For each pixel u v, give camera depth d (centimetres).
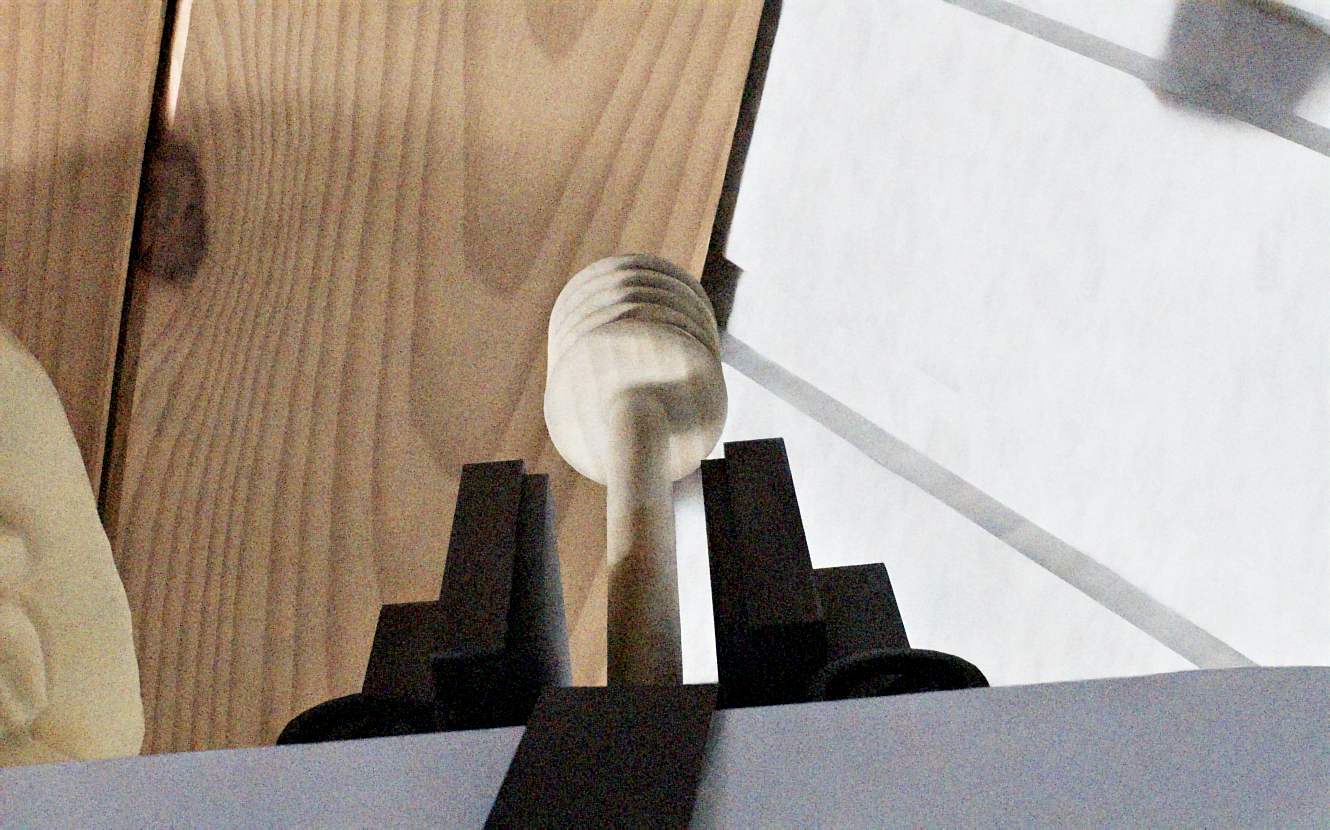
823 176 40.7
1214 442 33.5
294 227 36.8
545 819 9.3
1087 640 35.8
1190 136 33.6
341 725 14.0
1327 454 31.7
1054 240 36.1
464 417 40.6
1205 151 33.4
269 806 10.0
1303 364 32.0
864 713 10.5
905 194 38.9
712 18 40.3
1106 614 35.4
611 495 21.2
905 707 10.5
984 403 37.5
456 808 9.8
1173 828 9.2
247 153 35.6
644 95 40.1
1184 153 33.7
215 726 40.0
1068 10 36.5
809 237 41.1
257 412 37.8
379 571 40.9
